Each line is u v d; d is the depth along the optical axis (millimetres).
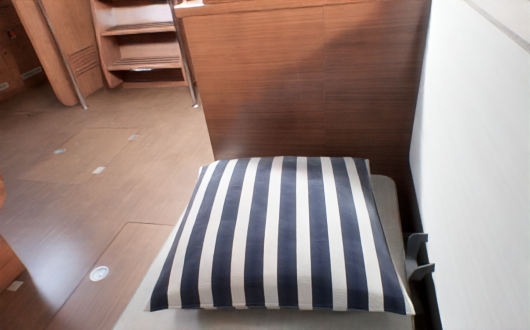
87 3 2902
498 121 306
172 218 1516
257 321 562
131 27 2697
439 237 478
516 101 278
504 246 278
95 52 3007
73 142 2263
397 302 497
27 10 2377
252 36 747
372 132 812
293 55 751
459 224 391
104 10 2724
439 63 524
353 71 742
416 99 745
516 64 286
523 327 246
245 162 747
